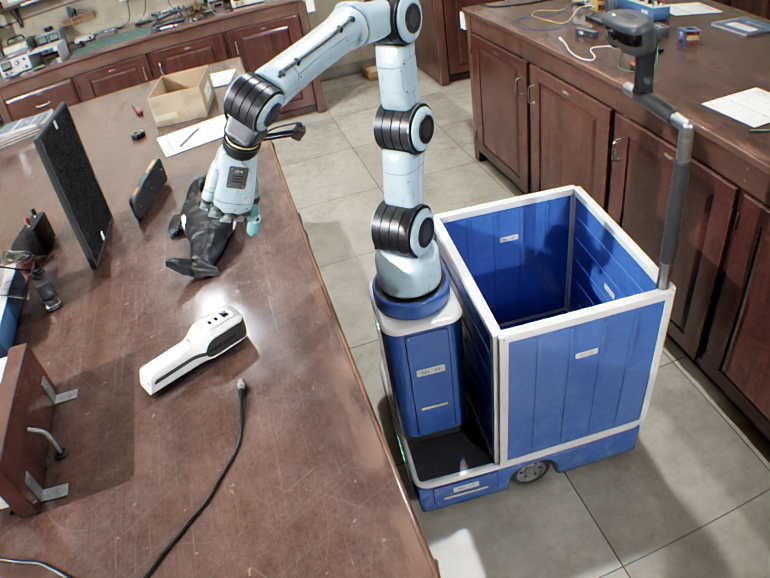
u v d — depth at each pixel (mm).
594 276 1810
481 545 1655
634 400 1611
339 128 4129
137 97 2515
